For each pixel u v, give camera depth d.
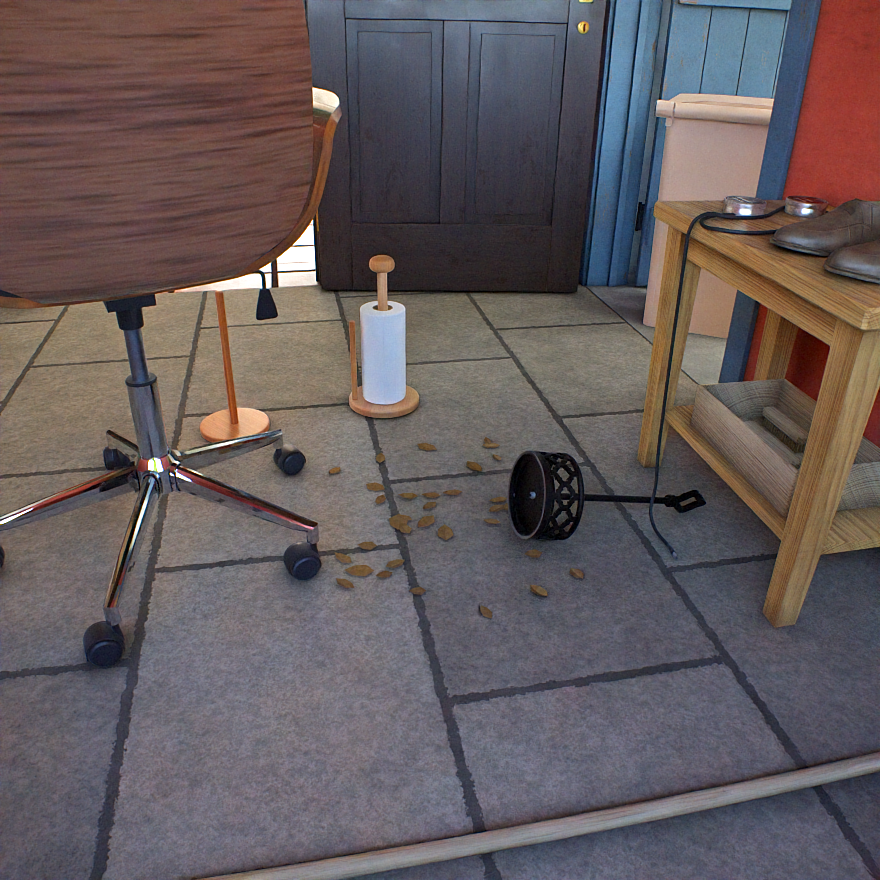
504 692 1.121
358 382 2.043
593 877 0.874
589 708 1.097
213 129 0.908
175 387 1.998
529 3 2.259
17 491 1.556
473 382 2.055
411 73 2.353
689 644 1.212
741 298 1.819
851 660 1.182
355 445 1.749
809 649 1.203
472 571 1.364
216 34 0.841
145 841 0.900
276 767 1.000
